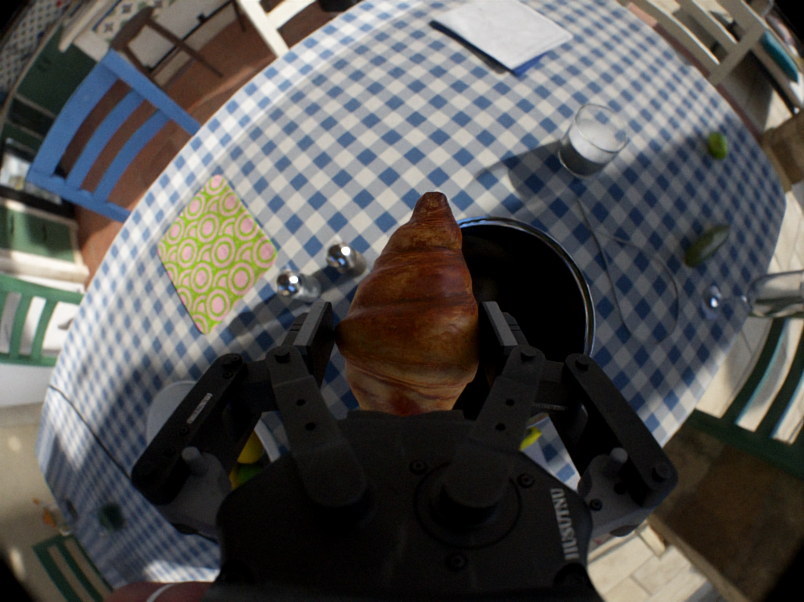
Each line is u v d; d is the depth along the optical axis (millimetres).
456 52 471
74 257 1391
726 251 378
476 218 253
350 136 478
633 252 407
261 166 495
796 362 295
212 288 483
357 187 468
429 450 72
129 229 524
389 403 132
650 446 62
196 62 1517
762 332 945
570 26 449
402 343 120
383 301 131
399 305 127
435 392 133
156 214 521
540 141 439
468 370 130
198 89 1474
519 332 124
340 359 449
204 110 1439
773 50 551
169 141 1457
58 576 368
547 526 50
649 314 396
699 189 394
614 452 63
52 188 490
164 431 69
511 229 254
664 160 408
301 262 469
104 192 659
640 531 721
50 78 1267
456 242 136
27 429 832
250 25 1485
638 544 954
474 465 58
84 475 516
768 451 252
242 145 505
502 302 377
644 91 420
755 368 415
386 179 463
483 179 445
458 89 463
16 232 922
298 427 70
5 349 665
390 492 61
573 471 391
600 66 435
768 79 745
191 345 484
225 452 83
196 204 504
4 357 522
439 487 61
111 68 415
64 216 1436
